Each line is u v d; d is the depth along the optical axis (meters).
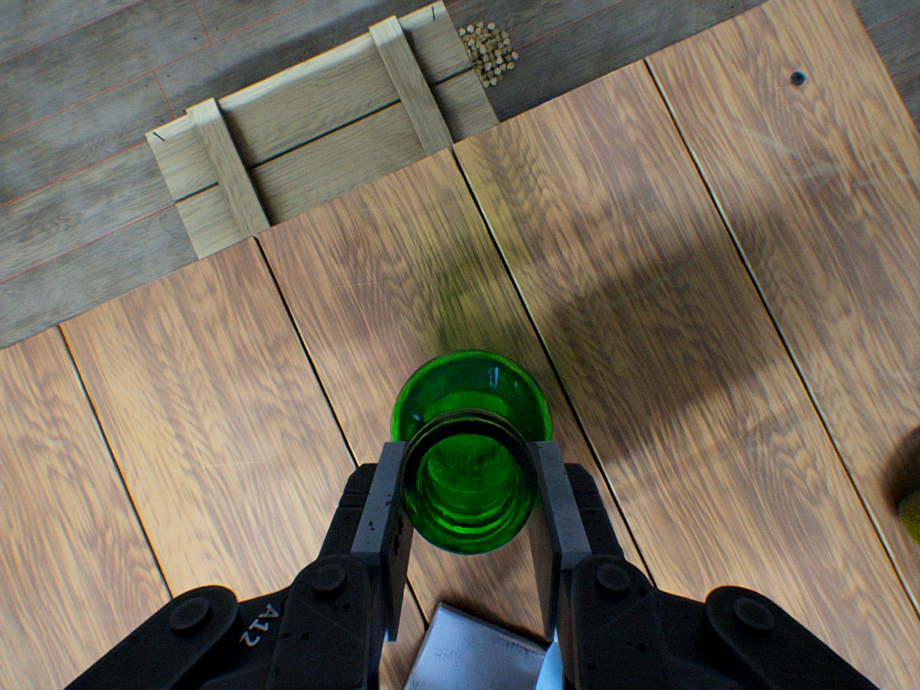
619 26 1.147
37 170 1.146
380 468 0.100
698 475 0.310
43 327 1.128
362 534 0.082
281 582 0.310
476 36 1.150
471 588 0.308
